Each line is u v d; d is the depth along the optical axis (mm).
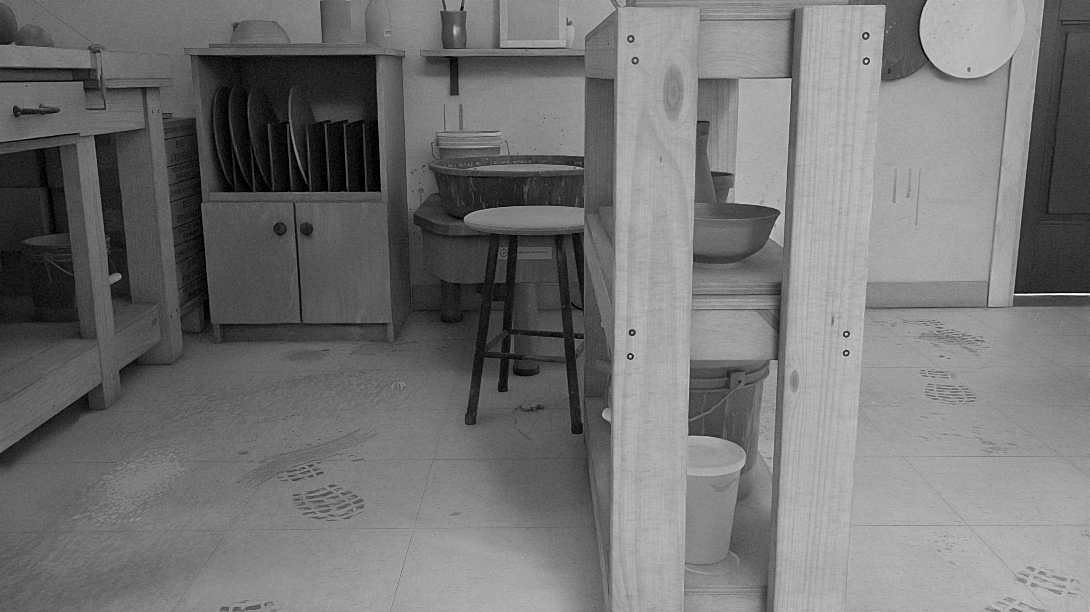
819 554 1225
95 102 2209
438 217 2507
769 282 1211
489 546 1602
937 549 1587
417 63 3037
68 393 2096
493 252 2105
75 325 2353
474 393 2147
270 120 2934
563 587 1473
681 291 1151
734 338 1203
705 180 1450
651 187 1124
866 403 2285
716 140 1907
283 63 3025
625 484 1203
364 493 1808
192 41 3020
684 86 1100
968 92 3065
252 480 1869
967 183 3126
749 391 1485
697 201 1439
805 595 1237
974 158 3109
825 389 1178
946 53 2983
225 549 1599
